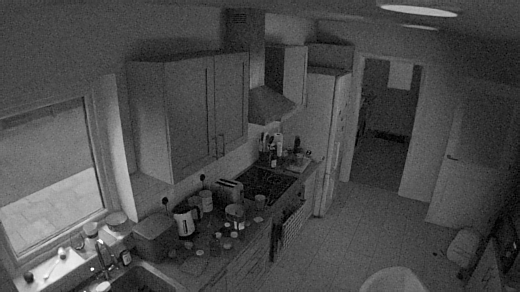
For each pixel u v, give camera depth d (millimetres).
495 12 881
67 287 1446
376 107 6919
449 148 3190
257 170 3041
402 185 4193
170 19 1807
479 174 3050
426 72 3561
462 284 2513
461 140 3095
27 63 1099
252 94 2358
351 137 4403
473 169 3080
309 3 1634
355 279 2751
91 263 1594
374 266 2909
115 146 1761
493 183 2973
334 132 3287
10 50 1013
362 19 2932
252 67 2361
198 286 1618
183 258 1834
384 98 6845
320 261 3021
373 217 3758
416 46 3538
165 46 1829
